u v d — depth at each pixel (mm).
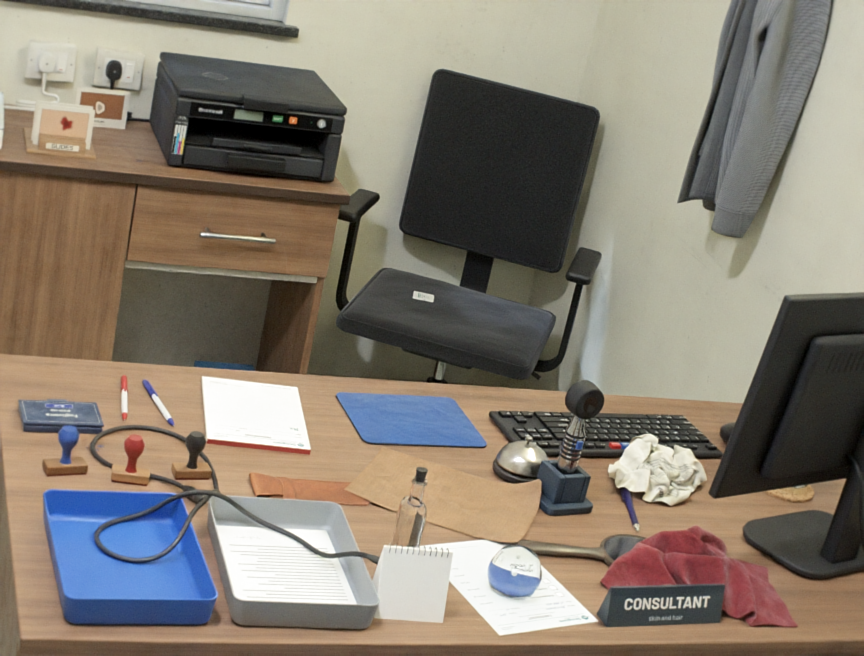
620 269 3700
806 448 2074
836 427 2089
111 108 3513
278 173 3407
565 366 3954
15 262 3272
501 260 4130
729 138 3007
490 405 2491
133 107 3662
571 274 3497
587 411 2149
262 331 3973
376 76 3812
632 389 3599
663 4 3579
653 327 3524
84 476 1996
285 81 3505
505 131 3786
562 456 2181
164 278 3833
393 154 3912
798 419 2029
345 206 3605
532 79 3939
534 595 1952
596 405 2152
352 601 1841
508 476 2237
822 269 2901
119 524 1898
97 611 1676
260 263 3443
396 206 3975
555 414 2464
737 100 2982
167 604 1700
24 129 3357
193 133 3389
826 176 2907
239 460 2132
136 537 1878
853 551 2194
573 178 3779
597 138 3869
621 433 2450
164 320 3880
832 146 2894
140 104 3664
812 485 2457
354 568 1889
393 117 3871
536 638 1859
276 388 2361
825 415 2059
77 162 3238
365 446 2256
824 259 2896
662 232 3514
